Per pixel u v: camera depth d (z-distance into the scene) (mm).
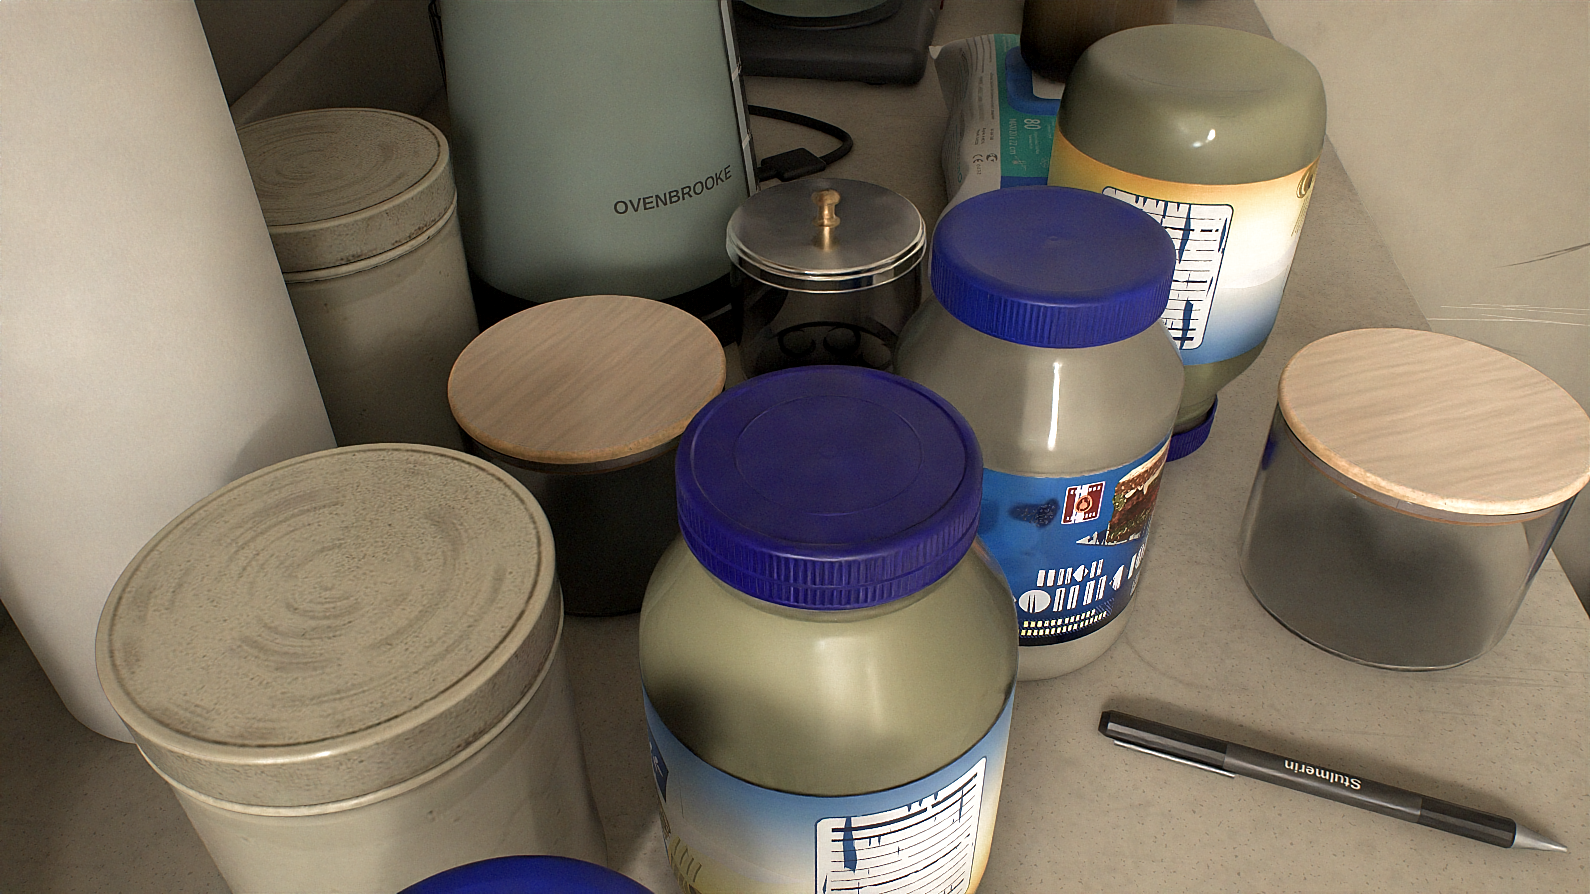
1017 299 352
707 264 591
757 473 278
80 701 419
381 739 262
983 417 372
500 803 302
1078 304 349
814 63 845
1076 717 430
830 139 796
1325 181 739
